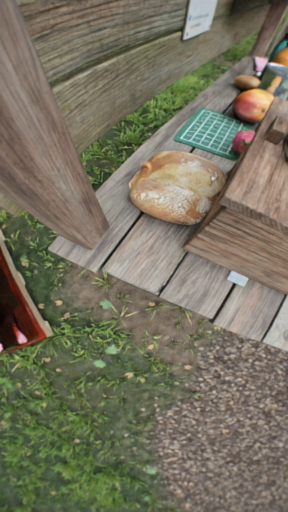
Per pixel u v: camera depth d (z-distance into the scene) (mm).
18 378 972
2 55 60
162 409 940
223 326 354
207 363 1025
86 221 289
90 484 708
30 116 101
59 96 169
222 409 934
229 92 567
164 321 1099
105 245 395
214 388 978
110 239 398
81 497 718
